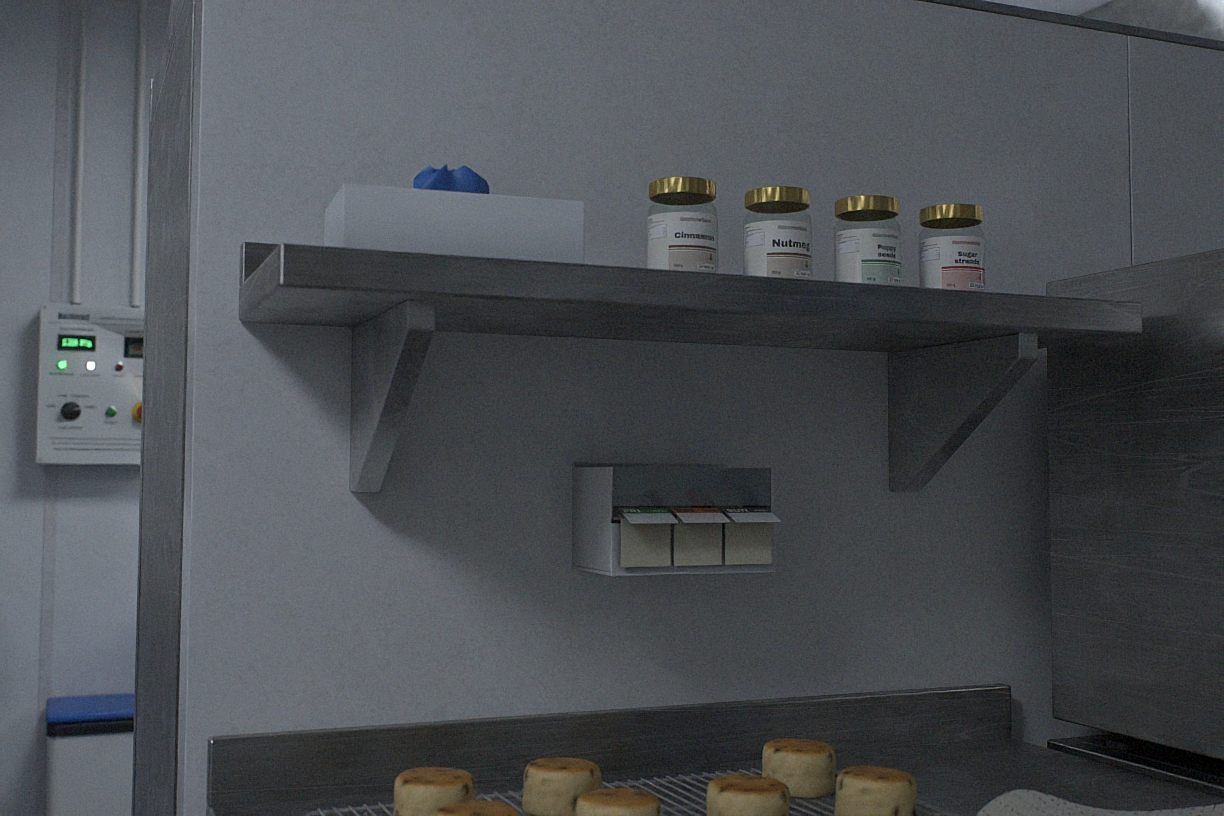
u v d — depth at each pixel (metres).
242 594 1.251
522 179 1.380
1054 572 1.531
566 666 1.369
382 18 1.333
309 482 1.280
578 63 1.411
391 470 1.311
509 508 1.355
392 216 1.125
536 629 1.359
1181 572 1.358
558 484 1.376
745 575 1.452
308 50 1.303
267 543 1.262
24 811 3.691
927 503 1.547
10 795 3.680
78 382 3.698
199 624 1.235
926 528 1.545
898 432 1.512
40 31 3.818
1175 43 1.732
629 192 1.425
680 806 1.131
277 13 1.293
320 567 1.280
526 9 1.392
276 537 1.266
